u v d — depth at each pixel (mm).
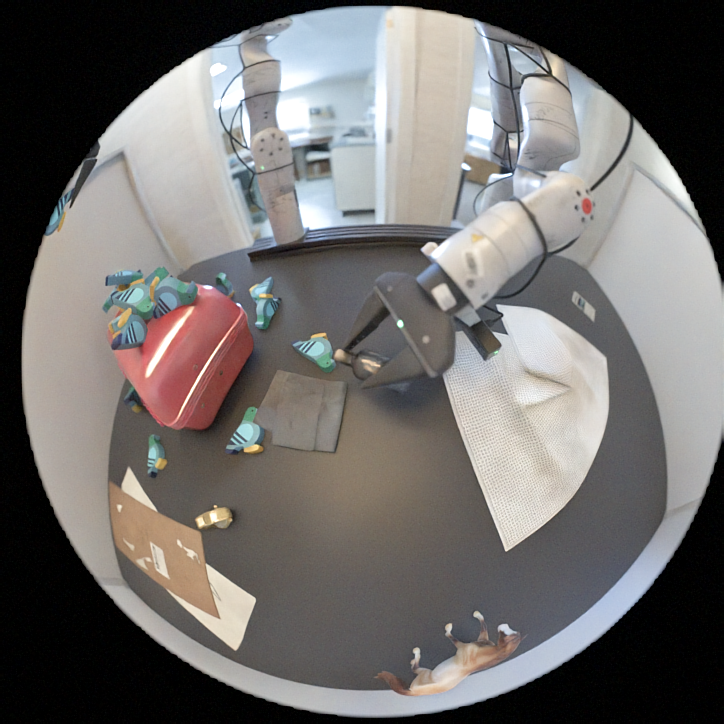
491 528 234
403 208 973
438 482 279
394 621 158
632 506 166
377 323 266
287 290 481
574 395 334
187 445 290
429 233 548
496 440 303
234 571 185
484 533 232
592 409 313
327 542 234
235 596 154
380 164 1093
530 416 320
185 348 213
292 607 164
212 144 470
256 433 296
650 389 319
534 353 382
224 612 123
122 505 174
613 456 253
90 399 201
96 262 180
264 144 266
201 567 168
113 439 257
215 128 410
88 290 175
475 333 281
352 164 1626
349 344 276
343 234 543
